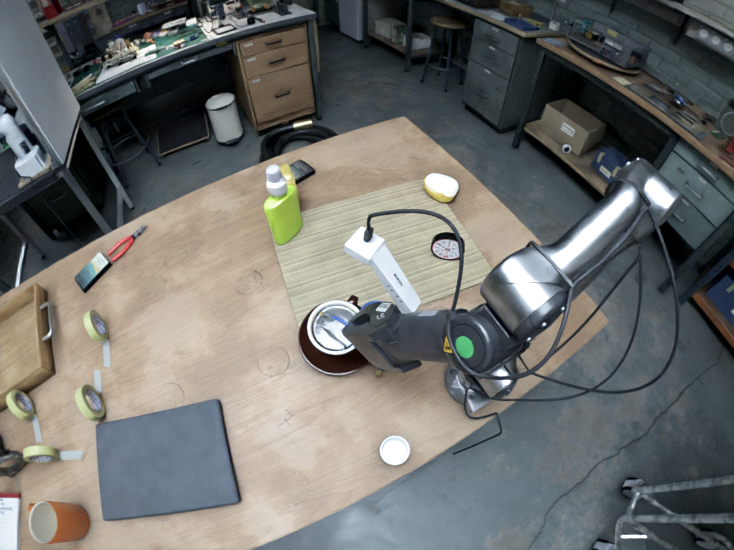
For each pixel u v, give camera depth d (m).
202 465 0.529
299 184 0.936
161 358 0.661
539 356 0.656
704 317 1.529
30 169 1.031
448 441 0.574
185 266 0.792
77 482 0.498
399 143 1.035
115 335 0.687
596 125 1.987
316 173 0.960
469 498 1.157
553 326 0.691
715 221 1.196
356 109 2.594
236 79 2.223
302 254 0.799
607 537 0.995
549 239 1.852
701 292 1.468
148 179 2.221
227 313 0.721
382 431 0.589
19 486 0.470
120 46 1.560
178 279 0.771
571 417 1.306
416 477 1.216
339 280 0.759
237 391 0.628
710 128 1.203
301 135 2.329
